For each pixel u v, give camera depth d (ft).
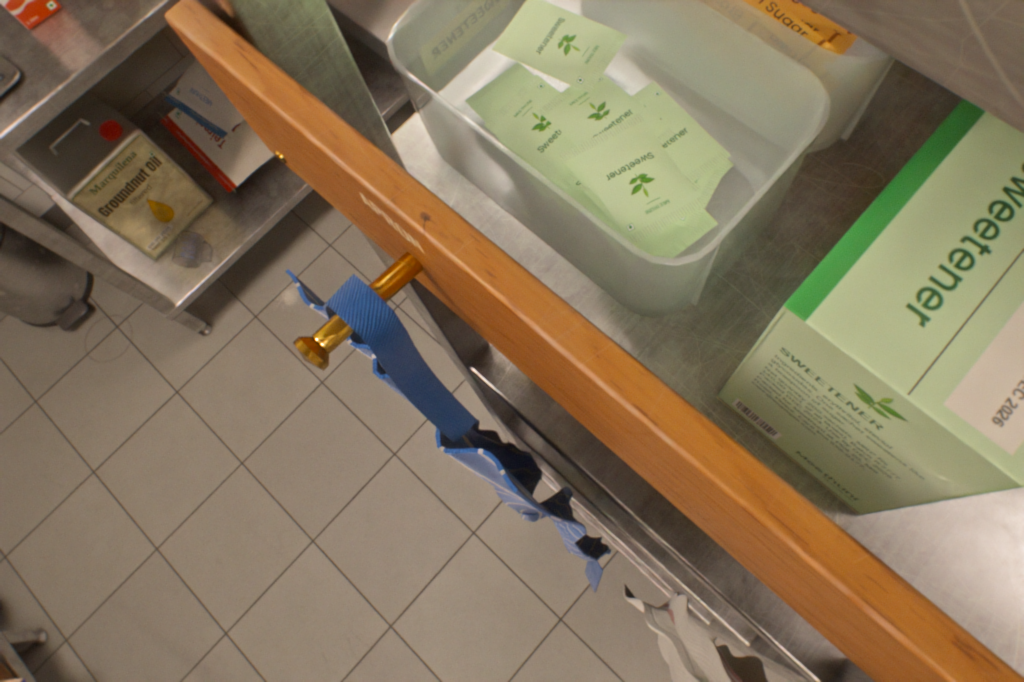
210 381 6.512
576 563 5.716
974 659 0.575
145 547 6.061
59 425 6.498
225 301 6.770
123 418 6.466
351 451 6.180
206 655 5.730
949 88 0.224
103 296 6.903
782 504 0.627
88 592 5.978
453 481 6.018
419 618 5.682
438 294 1.019
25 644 5.649
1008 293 0.755
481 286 0.727
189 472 6.245
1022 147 0.809
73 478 6.320
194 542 6.038
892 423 0.797
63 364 6.699
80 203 5.278
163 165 5.685
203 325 6.511
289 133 0.869
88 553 6.086
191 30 0.867
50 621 5.926
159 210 5.919
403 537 5.901
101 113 5.392
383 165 0.779
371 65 6.730
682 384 1.217
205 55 0.875
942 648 0.579
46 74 4.050
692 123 1.195
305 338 0.859
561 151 1.215
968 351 0.738
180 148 6.604
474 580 5.741
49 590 6.012
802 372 0.871
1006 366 0.730
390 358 0.926
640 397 0.669
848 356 0.757
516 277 0.721
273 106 0.820
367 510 6.000
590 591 5.637
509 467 2.392
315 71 1.013
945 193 0.798
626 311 1.269
